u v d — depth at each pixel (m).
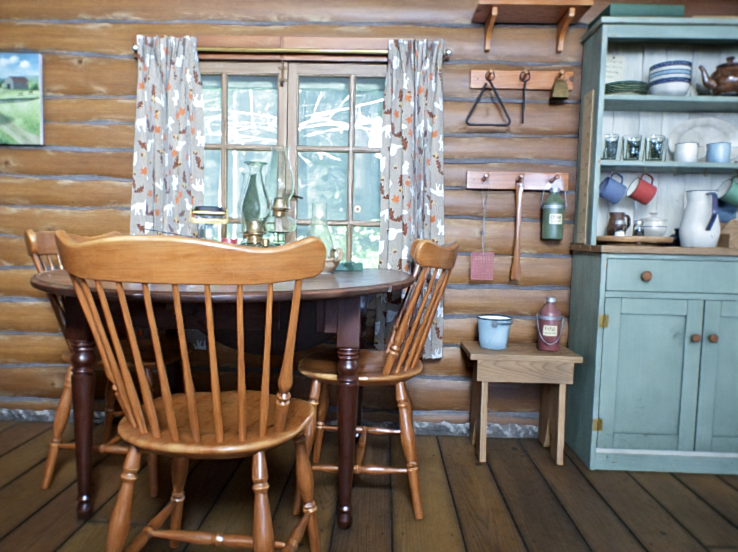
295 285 1.051
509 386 2.437
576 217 2.335
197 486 1.896
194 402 1.078
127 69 2.386
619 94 2.143
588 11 2.307
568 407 2.370
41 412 2.504
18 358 2.498
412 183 2.303
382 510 1.760
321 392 2.057
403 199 2.270
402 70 2.243
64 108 2.405
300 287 1.054
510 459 2.199
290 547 1.263
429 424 2.454
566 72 2.307
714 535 1.659
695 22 2.070
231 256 0.972
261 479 1.136
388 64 2.240
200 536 1.307
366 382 1.685
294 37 2.321
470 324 2.419
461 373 2.440
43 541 1.539
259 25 2.367
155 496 1.809
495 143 2.357
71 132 2.411
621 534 1.652
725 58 2.281
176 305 0.996
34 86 2.379
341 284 1.481
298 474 1.427
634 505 1.838
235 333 2.365
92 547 1.516
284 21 2.360
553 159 2.360
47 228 2.444
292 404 1.393
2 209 2.453
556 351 2.212
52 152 2.426
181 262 0.963
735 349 2.069
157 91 2.284
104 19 2.382
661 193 2.328
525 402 2.434
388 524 1.675
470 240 2.392
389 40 2.218
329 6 2.338
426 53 2.255
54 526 1.618
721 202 2.256
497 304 2.408
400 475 2.024
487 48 2.298
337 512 1.740
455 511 1.775
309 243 1.031
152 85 2.289
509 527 1.675
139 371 1.073
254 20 2.364
